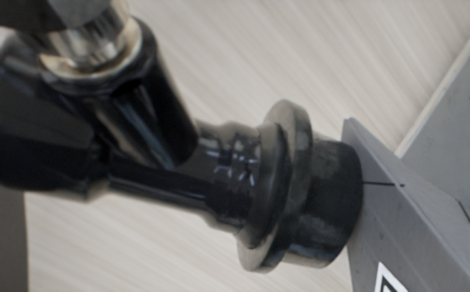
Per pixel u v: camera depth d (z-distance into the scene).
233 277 0.205
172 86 0.062
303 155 0.073
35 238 0.165
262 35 0.169
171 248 0.188
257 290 0.214
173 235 0.186
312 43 0.178
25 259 0.076
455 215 0.069
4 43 0.057
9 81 0.056
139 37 0.056
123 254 0.181
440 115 0.207
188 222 0.186
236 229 0.082
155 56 0.057
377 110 0.201
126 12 0.052
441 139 0.212
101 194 0.071
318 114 0.190
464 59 0.201
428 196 0.072
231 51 0.167
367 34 0.185
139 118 0.060
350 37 0.183
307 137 0.075
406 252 0.073
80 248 0.173
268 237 0.078
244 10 0.163
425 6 0.191
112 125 0.060
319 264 0.092
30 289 0.172
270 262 0.081
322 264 0.092
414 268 0.071
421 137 0.207
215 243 0.195
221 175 0.074
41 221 0.164
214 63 0.166
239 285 0.209
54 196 0.068
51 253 0.170
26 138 0.058
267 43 0.171
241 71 0.171
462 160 0.223
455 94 0.205
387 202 0.078
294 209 0.074
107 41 0.051
